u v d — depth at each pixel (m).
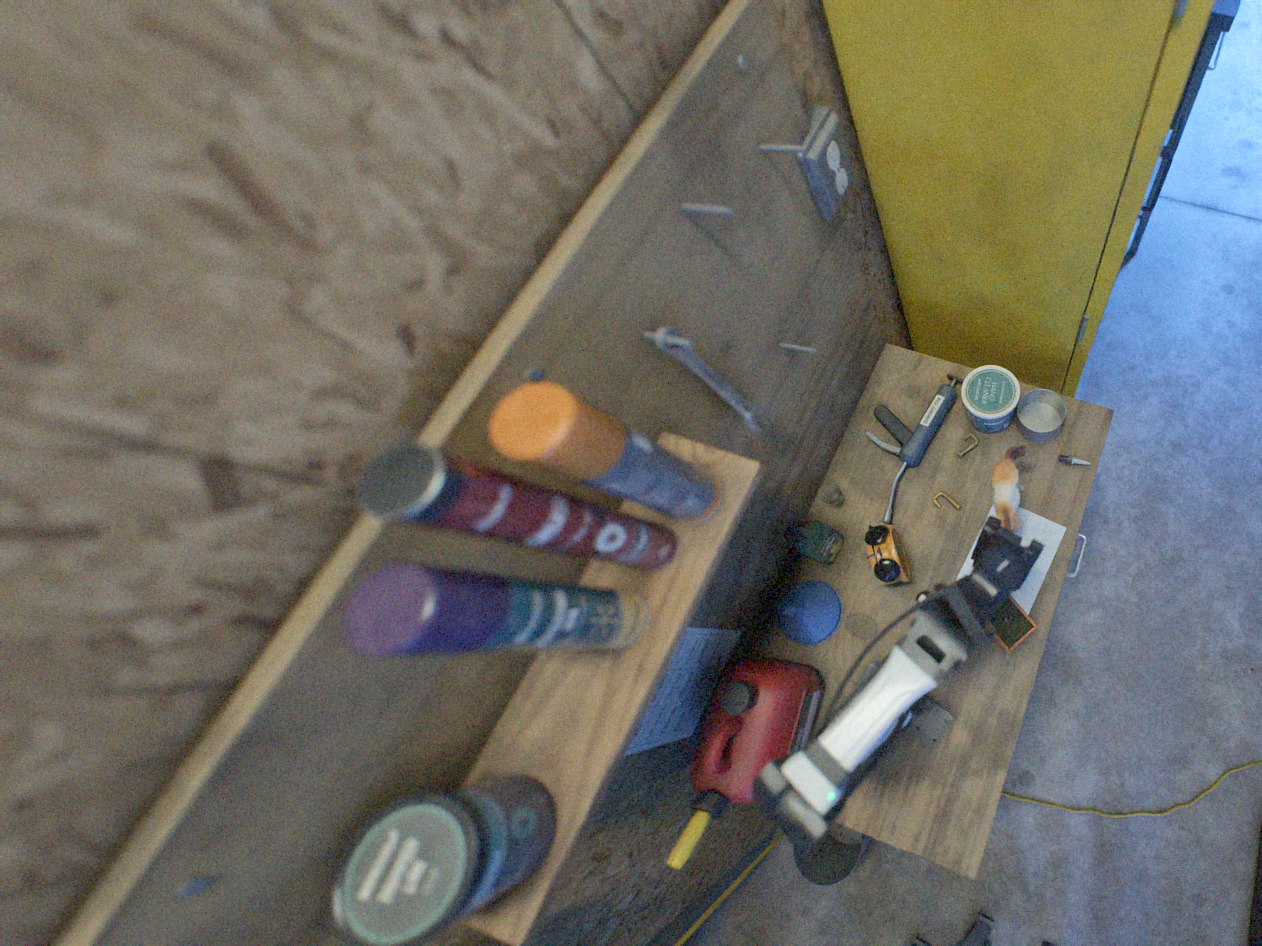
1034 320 1.046
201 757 0.300
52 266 0.221
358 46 0.284
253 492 0.299
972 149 0.721
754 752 0.720
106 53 0.218
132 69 0.224
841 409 0.989
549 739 0.468
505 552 0.429
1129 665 1.722
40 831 0.264
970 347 1.231
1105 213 0.748
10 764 0.250
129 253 0.237
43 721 0.255
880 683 0.506
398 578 0.310
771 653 0.918
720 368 0.616
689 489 0.475
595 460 0.368
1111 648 1.739
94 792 0.277
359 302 0.316
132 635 0.273
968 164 0.747
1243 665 1.714
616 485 0.402
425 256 0.340
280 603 0.325
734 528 0.536
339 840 0.377
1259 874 1.513
